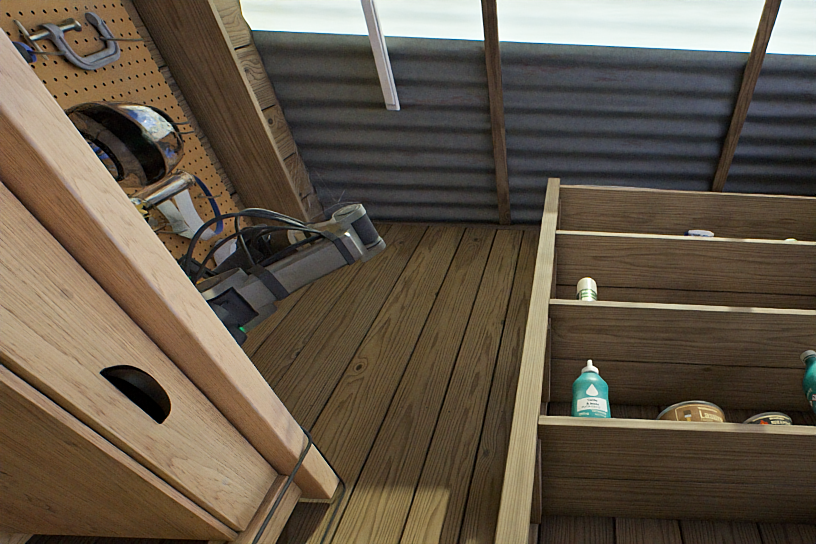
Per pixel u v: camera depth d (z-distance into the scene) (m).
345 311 1.383
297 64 1.458
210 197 1.176
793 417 1.127
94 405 0.477
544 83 1.509
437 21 1.377
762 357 0.988
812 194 1.839
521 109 1.572
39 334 0.424
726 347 0.966
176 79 1.119
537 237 1.810
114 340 0.495
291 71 1.464
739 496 0.815
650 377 1.048
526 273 1.597
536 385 0.710
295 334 1.293
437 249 1.701
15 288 0.404
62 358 0.444
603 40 1.433
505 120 1.602
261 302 0.745
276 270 0.738
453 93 1.536
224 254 1.227
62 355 0.444
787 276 1.200
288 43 1.408
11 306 0.402
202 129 1.208
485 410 1.111
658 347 0.971
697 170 1.753
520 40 1.430
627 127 1.626
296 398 1.107
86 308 0.465
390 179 1.748
